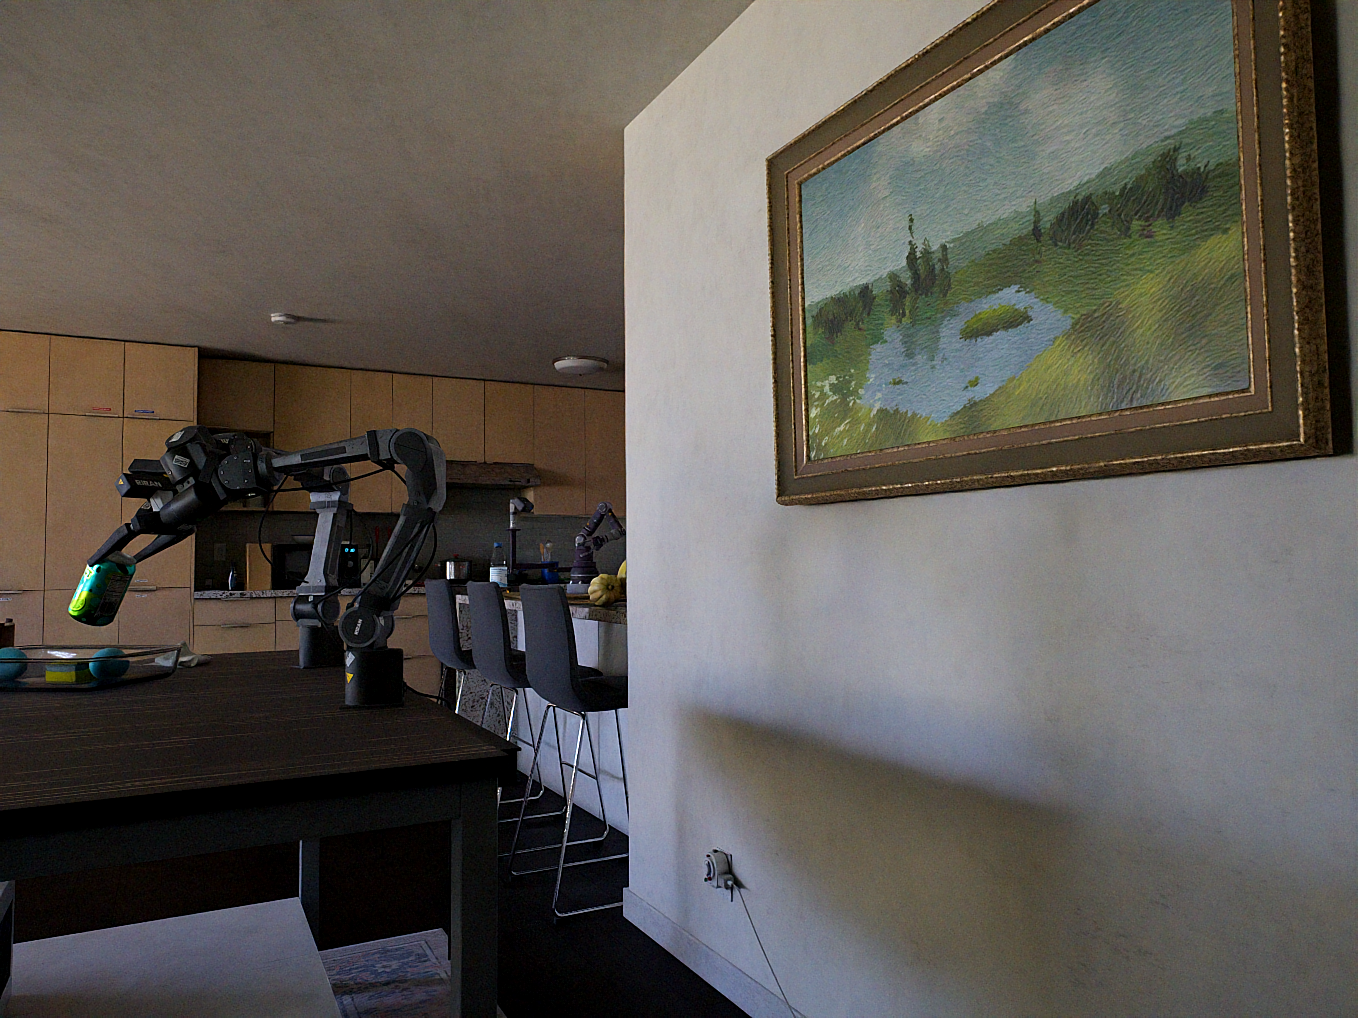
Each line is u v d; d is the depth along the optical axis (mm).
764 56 2277
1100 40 1386
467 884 1066
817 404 1997
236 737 1214
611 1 2317
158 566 5752
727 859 2360
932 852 1733
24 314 5153
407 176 3351
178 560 5803
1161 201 1301
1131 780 1377
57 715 1411
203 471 1480
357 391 6611
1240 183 1198
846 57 1995
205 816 949
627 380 2944
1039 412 1485
